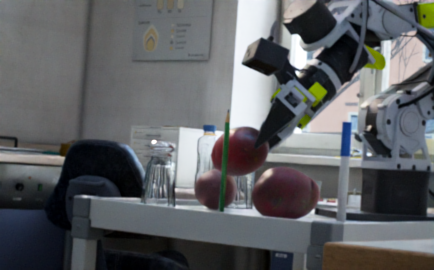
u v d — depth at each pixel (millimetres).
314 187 1388
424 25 1628
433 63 1582
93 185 3656
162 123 5305
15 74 5345
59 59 5563
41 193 4627
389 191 1589
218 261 4996
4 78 5293
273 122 1474
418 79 1679
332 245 1065
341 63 1554
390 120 1593
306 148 5140
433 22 1639
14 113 5341
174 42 5292
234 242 1342
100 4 5672
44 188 4640
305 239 1281
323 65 1550
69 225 3832
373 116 1610
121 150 3697
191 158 4839
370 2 1568
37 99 5453
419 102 1616
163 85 5327
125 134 5459
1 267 4461
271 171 1377
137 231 1437
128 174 3692
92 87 5646
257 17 5182
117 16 5581
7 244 4486
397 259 1016
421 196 1601
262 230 1319
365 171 1641
